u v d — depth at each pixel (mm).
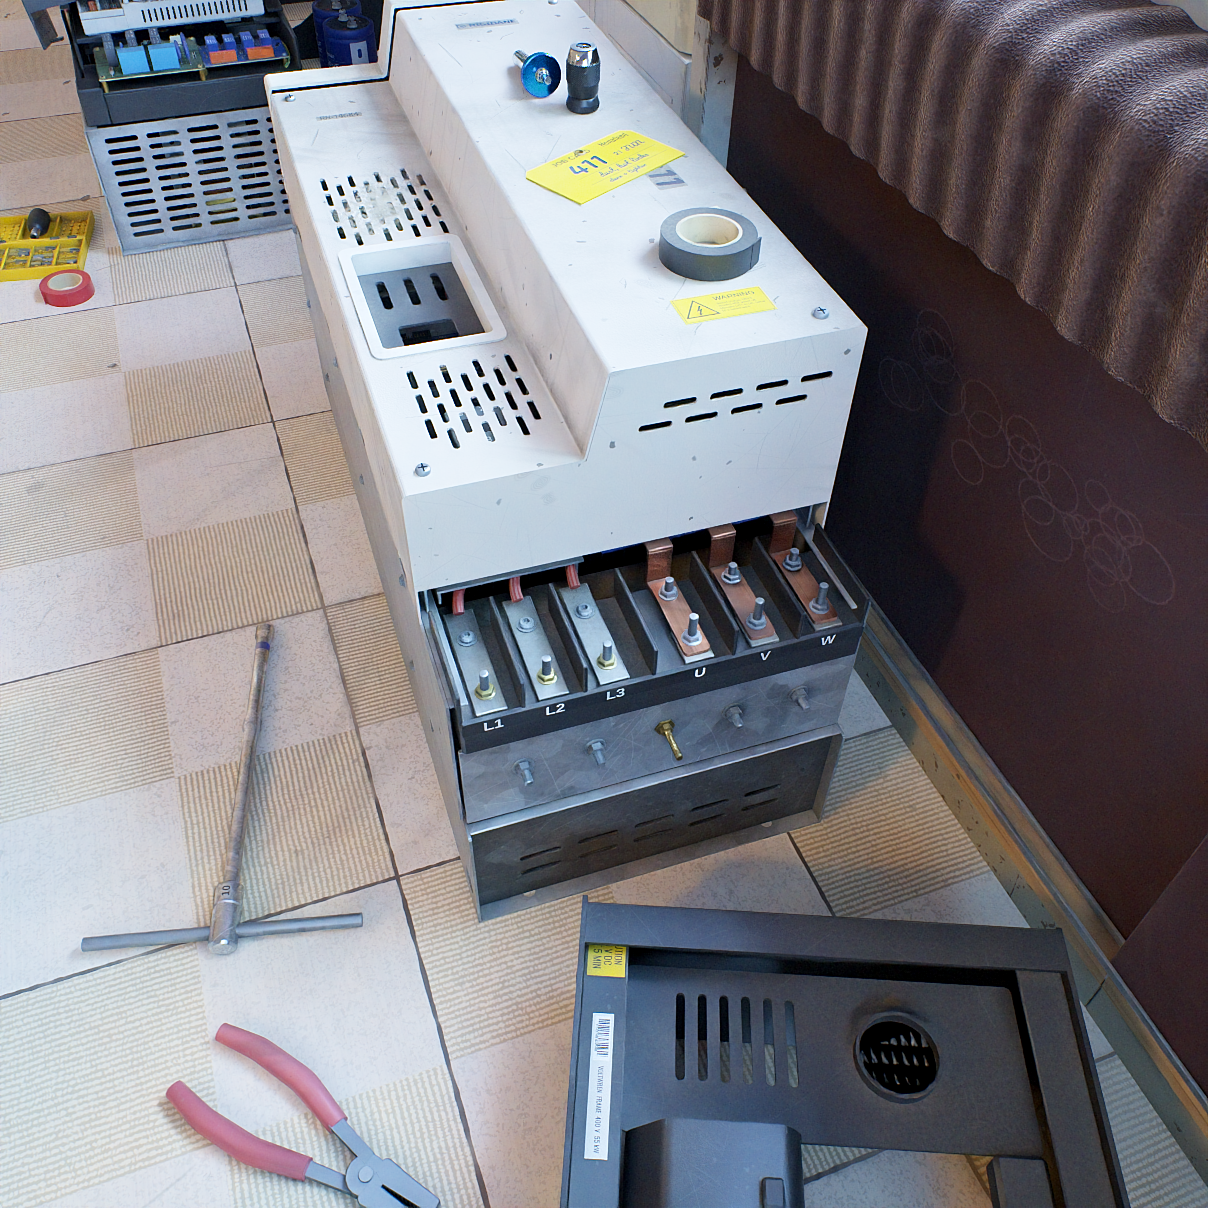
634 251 725
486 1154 732
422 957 825
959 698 911
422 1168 725
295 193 977
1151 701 700
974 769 884
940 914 857
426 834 897
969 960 716
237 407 1278
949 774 909
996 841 866
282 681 1002
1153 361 565
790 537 782
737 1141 638
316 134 970
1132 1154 740
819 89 791
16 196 1609
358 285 800
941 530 876
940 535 879
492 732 698
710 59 998
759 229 748
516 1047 781
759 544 761
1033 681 811
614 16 1301
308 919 827
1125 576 695
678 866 881
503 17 1006
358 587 1085
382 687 1000
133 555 1109
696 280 702
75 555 1107
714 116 1038
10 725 963
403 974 816
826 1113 676
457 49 952
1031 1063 762
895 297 859
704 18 938
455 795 758
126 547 1116
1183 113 535
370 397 713
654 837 865
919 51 679
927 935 727
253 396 1293
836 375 691
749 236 704
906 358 865
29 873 866
